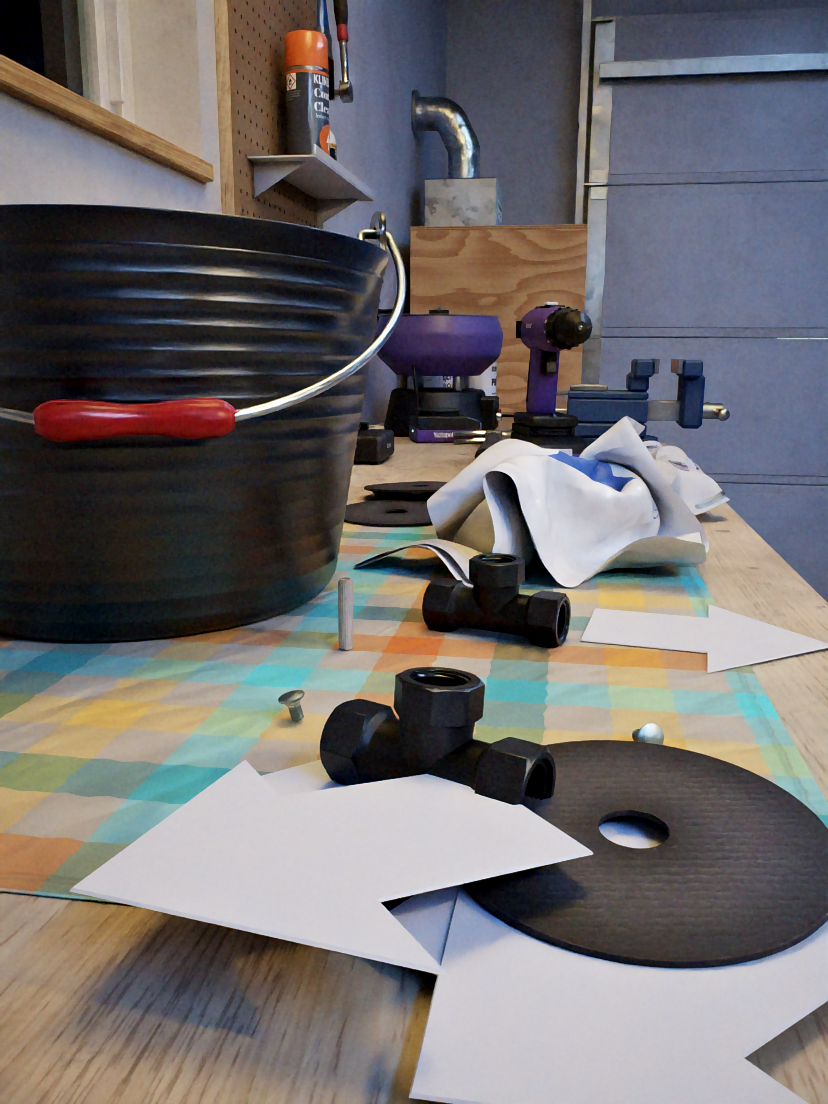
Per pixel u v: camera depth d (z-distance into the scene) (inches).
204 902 8.86
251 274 18.66
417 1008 9.27
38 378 18.03
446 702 12.26
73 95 34.18
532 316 49.74
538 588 25.46
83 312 17.65
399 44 97.88
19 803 13.31
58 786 13.83
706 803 12.33
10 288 17.41
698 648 20.23
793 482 135.01
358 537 32.17
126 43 46.46
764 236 128.55
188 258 17.87
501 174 134.33
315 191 61.91
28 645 20.34
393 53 94.94
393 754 12.78
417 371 74.31
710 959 9.41
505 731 15.93
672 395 134.94
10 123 31.43
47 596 19.79
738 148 126.74
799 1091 8.26
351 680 18.32
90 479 18.84
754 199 127.76
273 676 18.52
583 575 26.58
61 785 13.87
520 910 10.21
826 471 133.82
